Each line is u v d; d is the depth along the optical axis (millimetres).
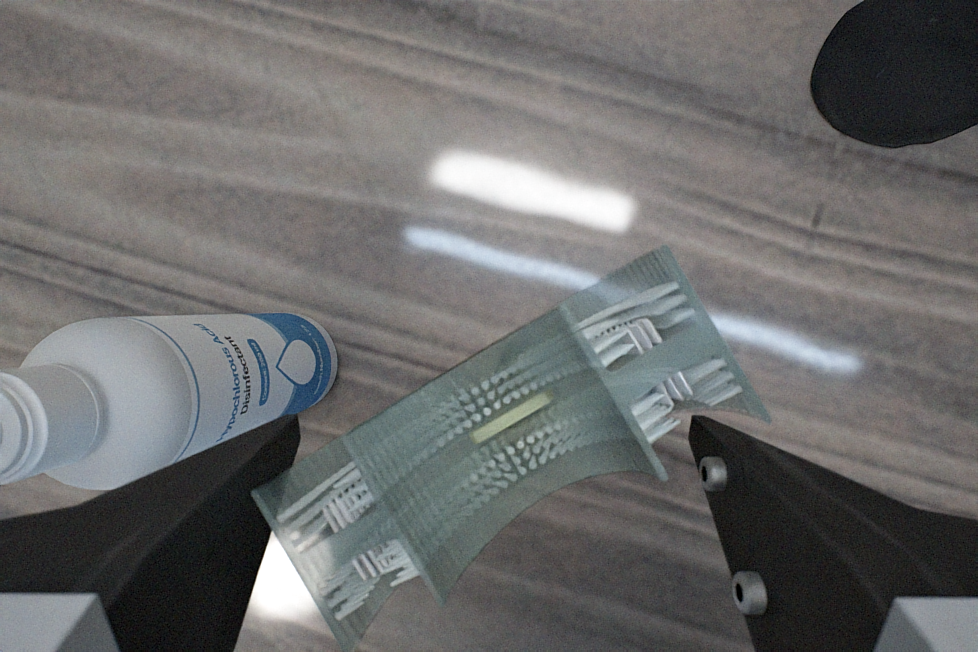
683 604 258
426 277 263
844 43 243
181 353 156
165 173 271
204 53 268
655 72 252
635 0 252
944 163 244
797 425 252
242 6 266
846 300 248
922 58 241
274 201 267
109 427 139
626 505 259
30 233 278
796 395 251
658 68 252
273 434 110
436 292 263
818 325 250
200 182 270
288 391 215
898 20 241
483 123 259
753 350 252
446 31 259
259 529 103
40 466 123
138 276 274
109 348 142
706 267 253
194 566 80
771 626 87
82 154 274
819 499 83
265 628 274
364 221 264
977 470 246
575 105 255
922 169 244
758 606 88
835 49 244
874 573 66
